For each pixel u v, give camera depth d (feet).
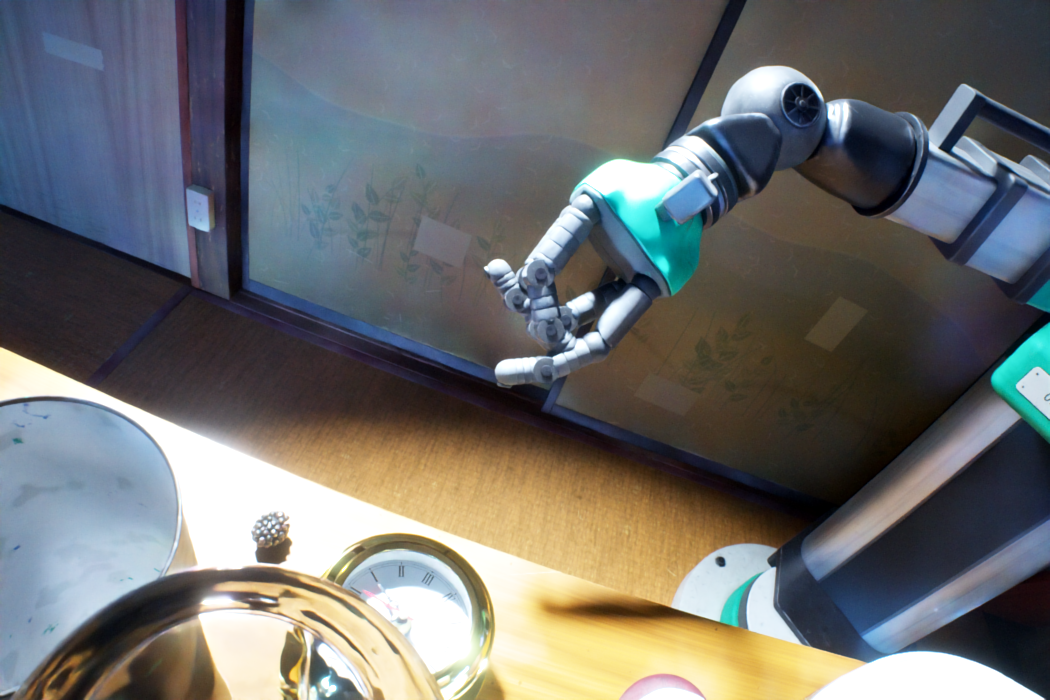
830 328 3.831
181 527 0.576
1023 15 2.471
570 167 3.651
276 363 4.451
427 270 4.375
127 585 0.963
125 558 0.899
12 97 3.934
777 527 4.709
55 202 4.524
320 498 1.346
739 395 4.358
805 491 4.864
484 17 3.174
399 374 4.727
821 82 2.907
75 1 3.370
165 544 0.847
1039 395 1.948
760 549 4.306
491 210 3.955
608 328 1.209
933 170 1.285
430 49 3.347
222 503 1.263
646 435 4.818
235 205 4.269
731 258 3.680
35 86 3.835
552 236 1.192
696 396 4.449
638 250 1.198
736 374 4.242
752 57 2.914
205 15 3.246
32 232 4.601
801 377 4.135
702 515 4.590
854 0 2.623
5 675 0.778
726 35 2.872
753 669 1.334
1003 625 4.387
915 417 4.134
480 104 3.507
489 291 4.381
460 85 3.455
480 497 4.163
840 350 3.922
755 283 3.752
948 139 1.291
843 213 3.327
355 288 4.625
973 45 2.605
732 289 3.817
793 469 4.727
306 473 3.897
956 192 1.317
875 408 4.164
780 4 2.720
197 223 4.176
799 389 4.206
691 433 4.702
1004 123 1.263
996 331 3.550
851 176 1.300
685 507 4.601
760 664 1.348
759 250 3.602
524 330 4.543
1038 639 4.328
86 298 4.313
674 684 1.076
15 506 0.700
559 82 3.330
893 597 3.335
